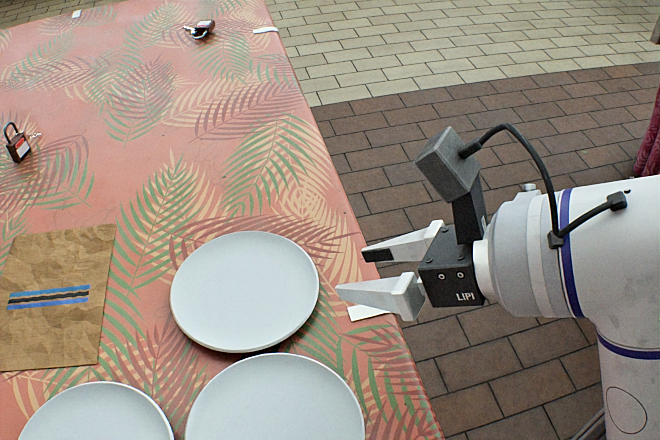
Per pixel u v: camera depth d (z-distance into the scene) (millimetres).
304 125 817
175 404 500
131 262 630
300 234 657
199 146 787
